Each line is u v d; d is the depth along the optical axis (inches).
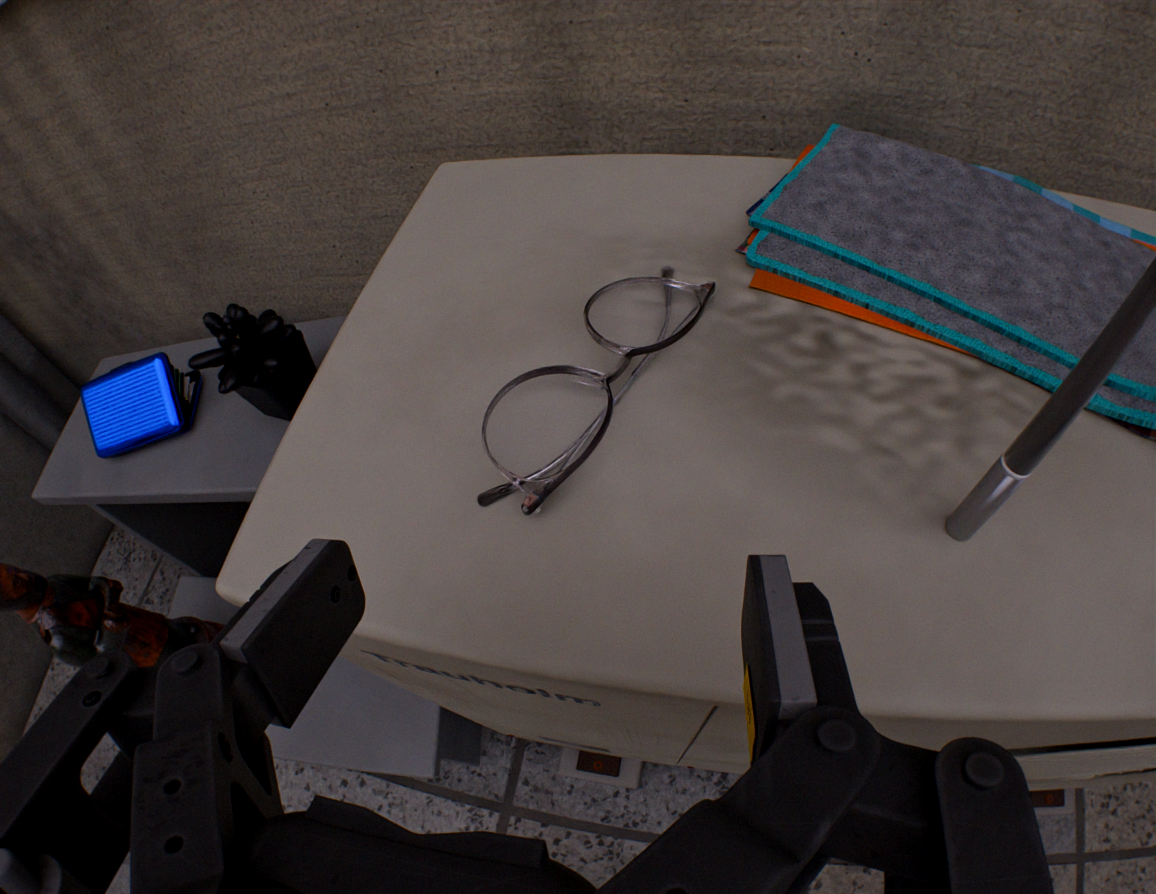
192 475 17.46
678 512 8.18
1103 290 8.47
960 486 7.60
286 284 23.63
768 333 9.78
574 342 10.33
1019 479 5.70
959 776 2.16
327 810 2.48
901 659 6.48
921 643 6.53
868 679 6.44
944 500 7.54
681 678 6.90
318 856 2.21
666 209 12.21
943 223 10.00
